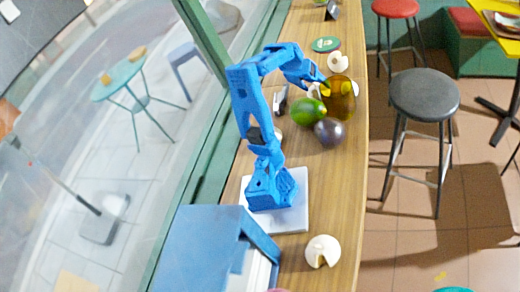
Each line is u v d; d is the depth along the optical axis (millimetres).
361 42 815
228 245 366
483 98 1510
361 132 615
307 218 538
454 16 1470
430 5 1710
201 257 370
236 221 385
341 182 562
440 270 1120
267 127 502
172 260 383
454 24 1494
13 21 257
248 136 532
